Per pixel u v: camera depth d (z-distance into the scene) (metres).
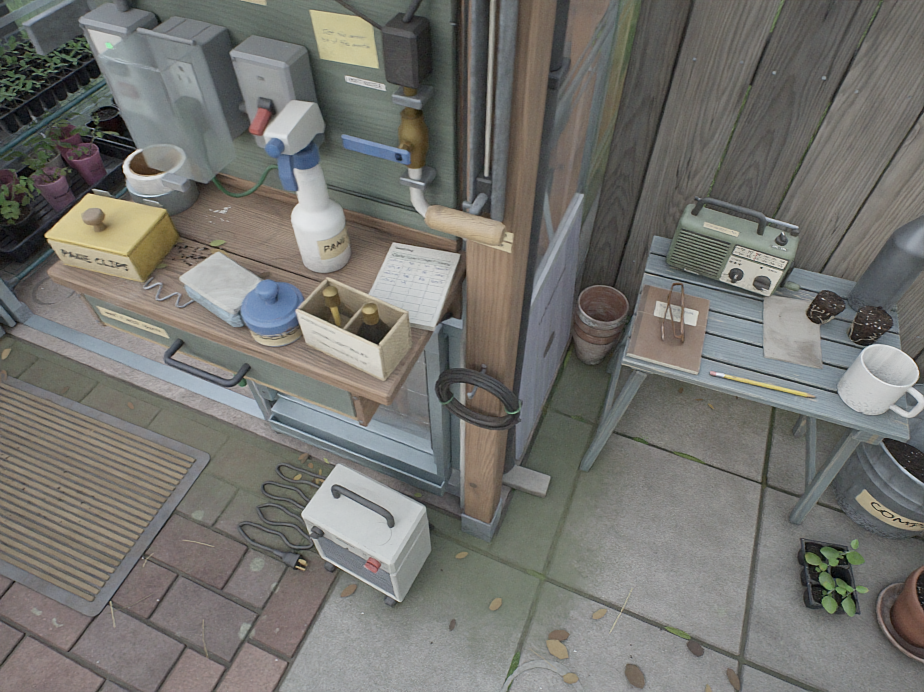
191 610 1.277
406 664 1.217
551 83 0.637
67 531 1.372
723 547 1.362
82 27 0.701
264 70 0.651
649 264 1.259
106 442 1.513
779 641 1.245
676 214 1.430
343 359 0.692
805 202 1.289
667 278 1.245
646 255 1.550
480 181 0.606
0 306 1.676
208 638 1.245
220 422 1.562
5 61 1.810
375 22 0.590
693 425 1.554
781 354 1.113
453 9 0.561
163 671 1.207
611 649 1.234
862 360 1.002
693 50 1.160
